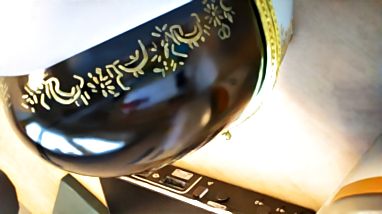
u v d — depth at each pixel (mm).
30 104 157
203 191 304
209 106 168
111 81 153
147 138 163
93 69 153
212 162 309
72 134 158
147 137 162
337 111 248
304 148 268
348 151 255
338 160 260
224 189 304
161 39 156
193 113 166
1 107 407
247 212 288
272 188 293
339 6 223
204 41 161
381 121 238
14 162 436
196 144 177
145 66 155
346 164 259
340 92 242
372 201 186
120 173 173
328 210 198
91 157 163
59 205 411
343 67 235
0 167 454
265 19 173
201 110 167
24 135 164
